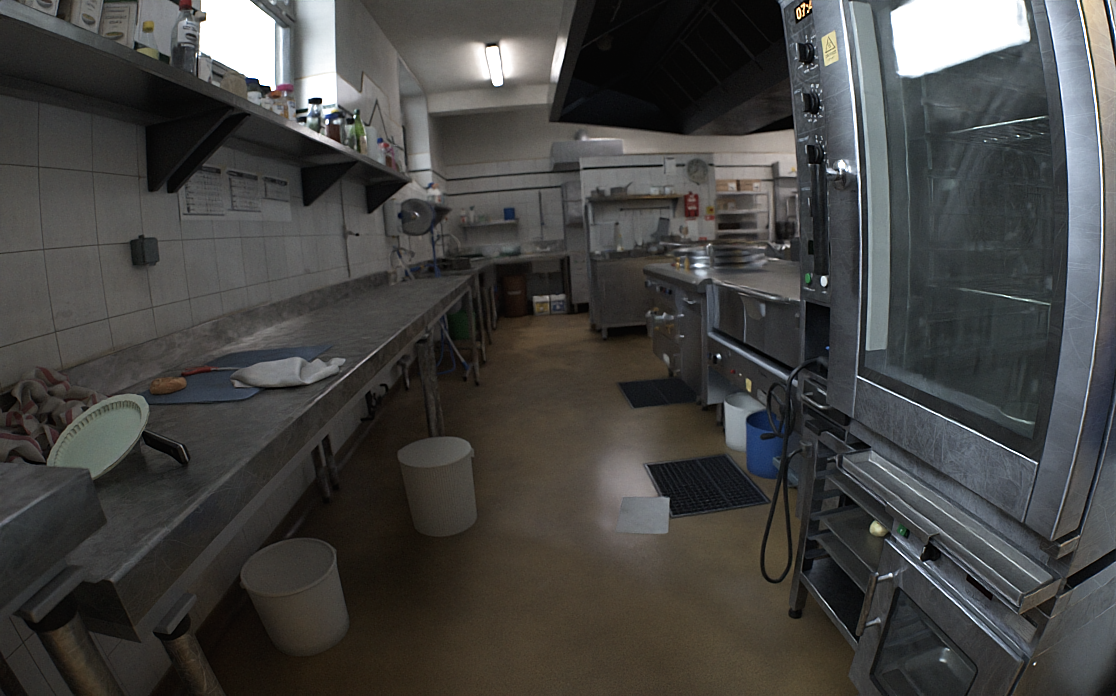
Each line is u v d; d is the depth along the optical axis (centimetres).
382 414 356.5
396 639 140.4
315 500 230.0
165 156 126.4
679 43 284.0
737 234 811.7
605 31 227.0
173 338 133.7
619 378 409.0
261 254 201.2
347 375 111.0
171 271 138.9
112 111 102.1
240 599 152.1
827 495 126.3
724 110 310.8
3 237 73.0
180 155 126.8
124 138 113.4
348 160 257.7
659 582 162.6
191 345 143.0
